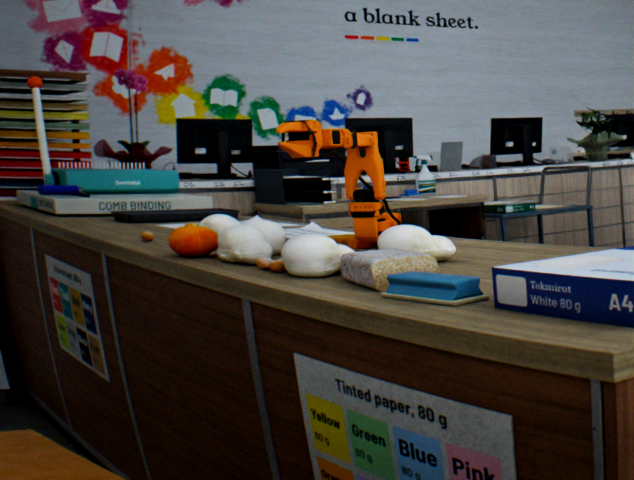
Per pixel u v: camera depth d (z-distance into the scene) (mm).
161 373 1506
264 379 1199
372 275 1156
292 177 4447
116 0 7820
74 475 572
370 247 1592
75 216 2331
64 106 3191
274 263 1326
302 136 1346
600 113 11247
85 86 3263
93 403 1881
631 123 6932
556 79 10935
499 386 842
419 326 933
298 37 8934
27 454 605
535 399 804
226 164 4829
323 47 9087
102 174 2627
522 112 10506
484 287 1161
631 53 11838
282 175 4376
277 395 1170
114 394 1740
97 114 7484
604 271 930
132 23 7878
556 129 10774
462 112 9982
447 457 884
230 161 4935
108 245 1692
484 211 4851
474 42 10287
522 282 971
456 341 887
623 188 6280
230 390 1283
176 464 1485
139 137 7687
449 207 4720
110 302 1702
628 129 6906
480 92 10192
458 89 10014
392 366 974
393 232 1423
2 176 2958
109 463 1834
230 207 4504
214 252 1587
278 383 1168
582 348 764
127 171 2687
